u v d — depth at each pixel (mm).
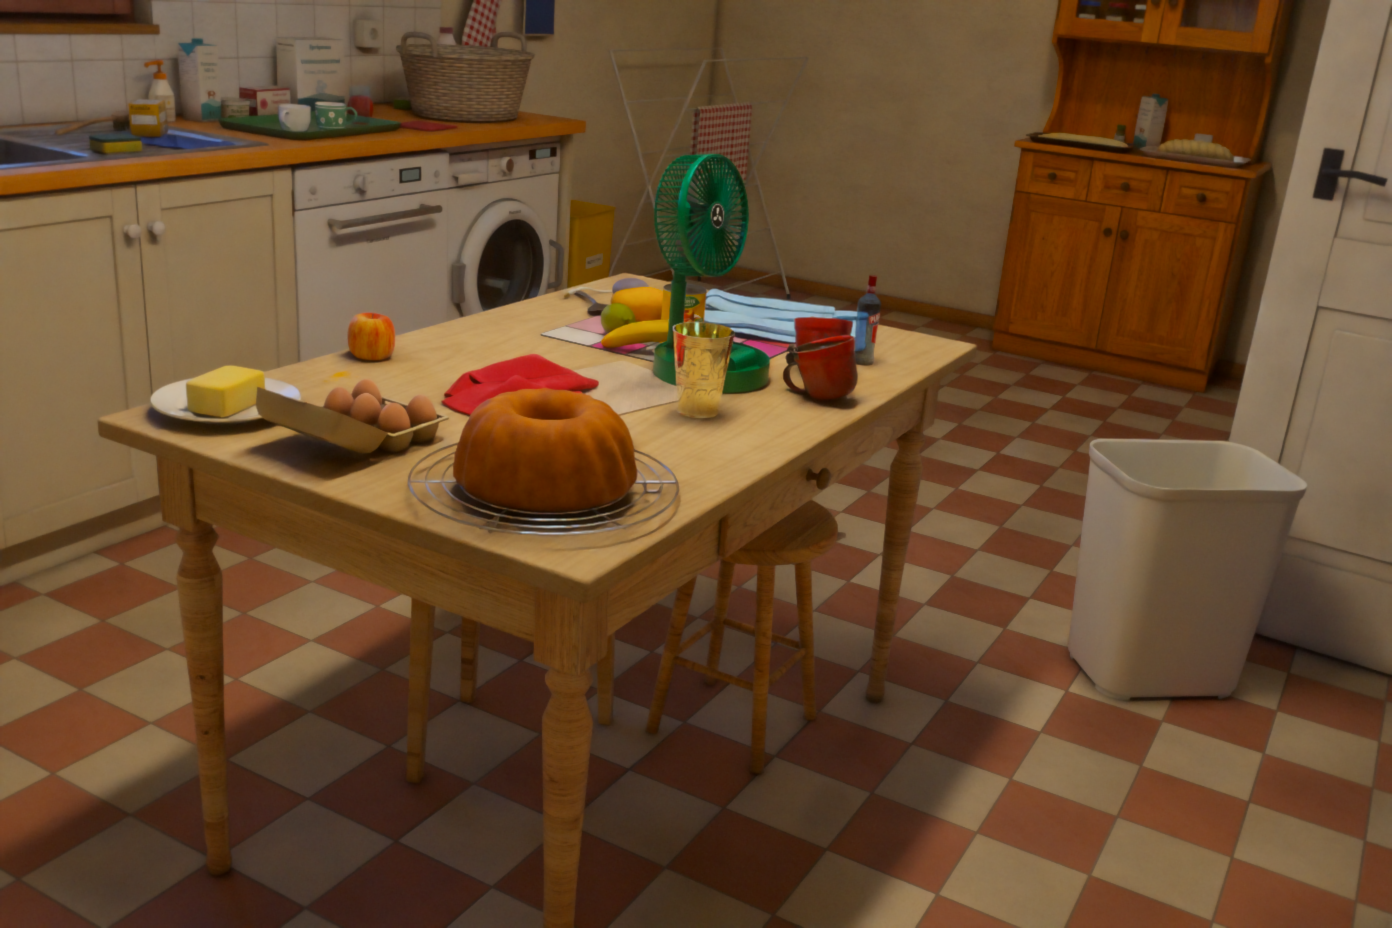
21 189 2609
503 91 3964
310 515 1672
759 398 2041
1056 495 3880
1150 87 5135
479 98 3923
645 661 2765
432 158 3681
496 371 1965
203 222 3048
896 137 5737
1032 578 3310
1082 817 2354
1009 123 5476
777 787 2370
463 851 2134
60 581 2904
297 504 1589
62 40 3256
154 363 3014
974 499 3798
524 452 1492
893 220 5849
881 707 2661
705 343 1868
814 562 3302
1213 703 2779
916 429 2441
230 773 2286
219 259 3114
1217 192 4785
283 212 3243
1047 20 5287
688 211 2047
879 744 2530
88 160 2791
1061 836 2295
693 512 1589
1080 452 4268
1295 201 2805
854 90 5774
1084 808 2381
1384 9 2623
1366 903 2184
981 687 2769
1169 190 4859
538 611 1510
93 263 2821
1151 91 5137
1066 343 5231
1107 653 2741
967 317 5786
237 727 2420
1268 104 4892
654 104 5720
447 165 3743
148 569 2990
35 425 2792
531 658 2741
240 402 1775
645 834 2212
